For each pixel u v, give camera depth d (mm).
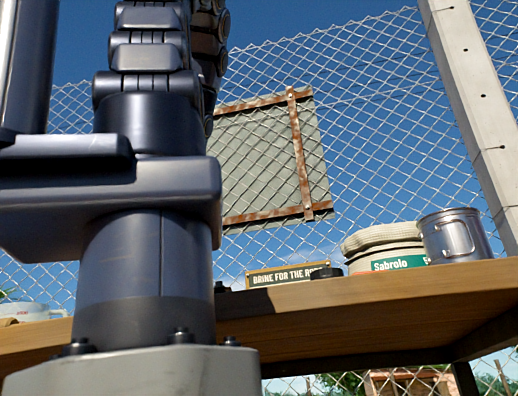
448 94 1597
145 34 420
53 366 243
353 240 931
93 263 305
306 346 813
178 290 296
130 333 275
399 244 888
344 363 996
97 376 237
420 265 856
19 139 299
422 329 719
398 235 891
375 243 897
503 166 1351
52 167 307
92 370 238
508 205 1302
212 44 690
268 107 1799
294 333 664
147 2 461
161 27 429
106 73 390
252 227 1594
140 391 235
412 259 862
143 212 312
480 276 493
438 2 1649
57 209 304
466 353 834
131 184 309
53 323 575
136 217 309
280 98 1784
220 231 375
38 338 570
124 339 274
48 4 388
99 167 311
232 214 1633
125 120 348
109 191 306
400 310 558
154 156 325
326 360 1006
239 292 540
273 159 1694
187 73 395
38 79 352
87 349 264
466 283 493
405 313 579
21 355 588
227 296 541
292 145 1702
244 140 1757
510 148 1370
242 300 535
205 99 712
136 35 418
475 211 742
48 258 386
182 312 292
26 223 319
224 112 1814
